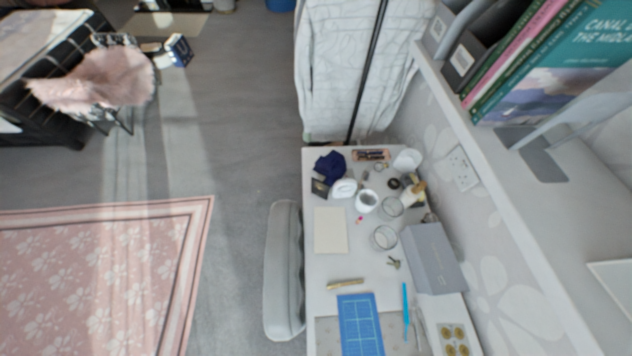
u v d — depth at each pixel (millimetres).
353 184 719
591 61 277
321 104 946
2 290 1255
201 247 1418
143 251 1392
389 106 1007
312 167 907
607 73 296
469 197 641
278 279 605
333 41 705
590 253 269
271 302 584
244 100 2228
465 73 403
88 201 1576
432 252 628
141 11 3234
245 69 2527
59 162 1754
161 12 3261
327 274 684
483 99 373
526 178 328
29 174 1686
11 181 1649
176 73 2450
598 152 356
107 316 1200
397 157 857
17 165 1728
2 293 1247
